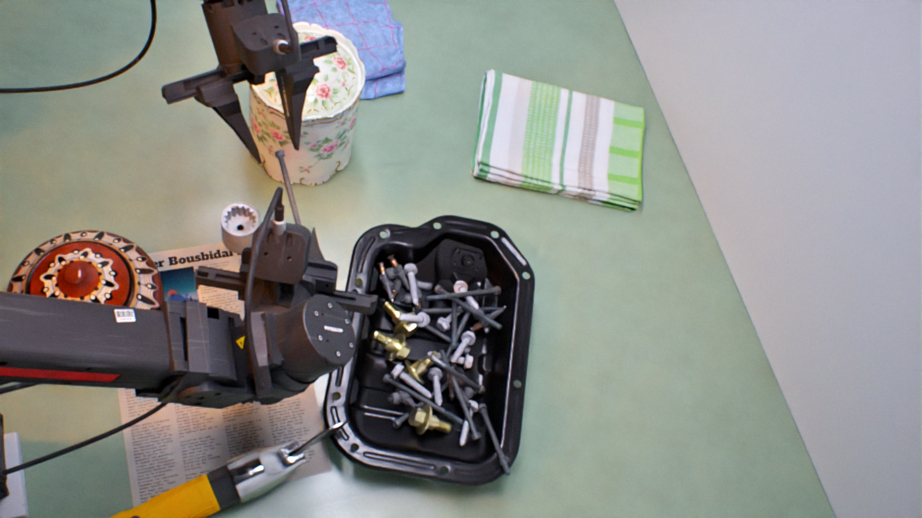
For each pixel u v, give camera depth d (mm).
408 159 1236
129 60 1224
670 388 1165
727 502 1116
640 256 1237
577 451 1110
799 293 1121
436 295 1105
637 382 1161
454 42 1329
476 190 1234
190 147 1187
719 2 1168
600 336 1178
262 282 877
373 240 1122
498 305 1161
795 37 1047
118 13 1251
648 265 1233
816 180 1057
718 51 1188
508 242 1152
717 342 1203
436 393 1078
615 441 1123
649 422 1141
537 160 1248
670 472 1119
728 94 1184
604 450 1116
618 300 1204
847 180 1010
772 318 1180
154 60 1231
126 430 1029
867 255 1001
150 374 724
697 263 1248
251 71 809
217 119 1211
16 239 1097
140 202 1144
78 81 1198
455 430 1074
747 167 1174
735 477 1131
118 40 1234
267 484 986
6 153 1140
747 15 1120
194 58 1243
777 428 1168
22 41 1208
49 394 1031
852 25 963
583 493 1090
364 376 1093
